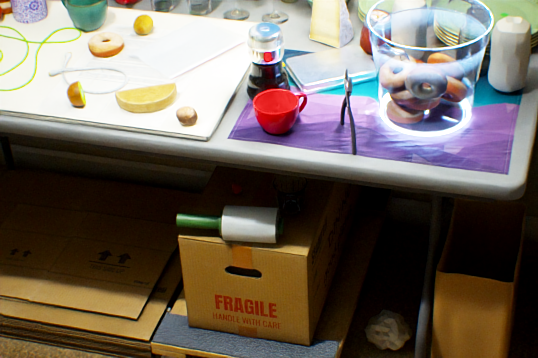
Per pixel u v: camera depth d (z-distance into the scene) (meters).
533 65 2.565
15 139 3.560
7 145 3.474
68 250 3.102
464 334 2.600
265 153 2.325
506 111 2.413
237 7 2.865
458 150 2.301
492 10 2.698
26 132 2.479
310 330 2.669
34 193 3.358
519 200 3.147
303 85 2.493
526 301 2.999
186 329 2.762
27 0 2.762
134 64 2.616
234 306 2.678
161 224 3.180
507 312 2.520
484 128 2.363
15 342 2.953
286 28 2.763
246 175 2.785
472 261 2.844
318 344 2.700
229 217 2.523
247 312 2.677
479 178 2.220
